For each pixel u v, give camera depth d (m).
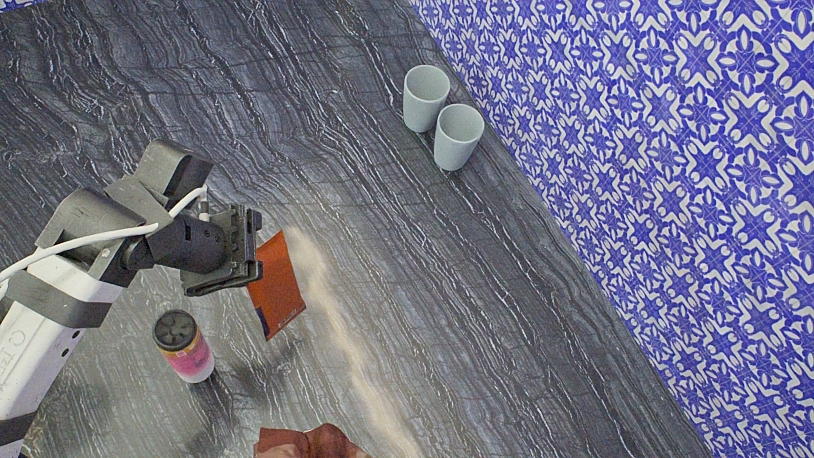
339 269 1.108
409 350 1.061
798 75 0.670
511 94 1.172
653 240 0.974
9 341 0.555
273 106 1.239
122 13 1.294
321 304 1.078
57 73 1.215
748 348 0.882
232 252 0.722
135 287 1.054
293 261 1.105
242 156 1.183
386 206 1.172
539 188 1.208
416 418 1.014
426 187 1.199
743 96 0.738
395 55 1.328
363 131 1.237
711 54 0.756
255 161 1.182
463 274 1.131
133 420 0.966
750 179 0.773
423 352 1.062
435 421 1.016
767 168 0.746
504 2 1.084
